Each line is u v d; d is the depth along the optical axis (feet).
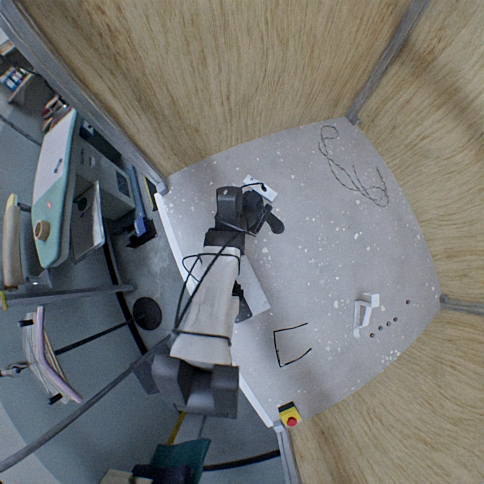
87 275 3.192
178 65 0.822
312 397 1.512
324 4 0.525
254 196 1.259
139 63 0.668
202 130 1.590
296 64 1.132
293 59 1.068
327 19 0.665
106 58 0.509
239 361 1.626
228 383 0.387
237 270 0.912
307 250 1.852
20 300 1.023
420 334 1.602
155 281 4.341
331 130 2.182
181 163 1.934
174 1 0.376
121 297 4.110
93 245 2.511
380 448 0.599
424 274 1.772
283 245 1.863
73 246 2.505
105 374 2.252
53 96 2.318
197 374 0.551
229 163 2.049
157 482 0.802
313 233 1.887
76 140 2.154
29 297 1.268
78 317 2.409
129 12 0.325
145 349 3.894
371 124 1.967
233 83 1.174
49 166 1.818
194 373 0.555
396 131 1.634
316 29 0.768
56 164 1.812
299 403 1.499
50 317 1.757
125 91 0.799
